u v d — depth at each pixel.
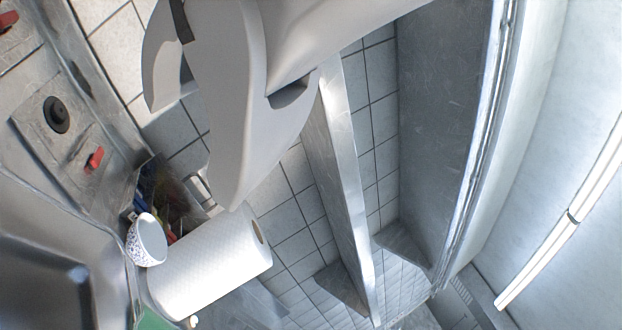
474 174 1.264
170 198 0.479
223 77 0.092
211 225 0.396
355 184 0.394
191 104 0.465
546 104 1.394
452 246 1.818
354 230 0.469
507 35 0.775
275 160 0.164
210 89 0.097
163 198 0.469
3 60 0.106
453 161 0.607
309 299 1.233
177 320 0.386
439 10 0.425
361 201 0.428
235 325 0.778
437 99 0.566
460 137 0.543
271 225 0.794
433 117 0.612
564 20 0.991
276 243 0.856
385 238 1.136
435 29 0.463
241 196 0.136
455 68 0.463
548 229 1.748
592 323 1.382
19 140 0.140
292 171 0.713
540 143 1.575
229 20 0.079
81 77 0.275
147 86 0.120
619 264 1.063
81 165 0.255
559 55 1.136
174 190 0.474
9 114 0.124
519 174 1.913
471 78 0.434
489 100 0.958
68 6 0.205
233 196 0.135
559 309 1.794
